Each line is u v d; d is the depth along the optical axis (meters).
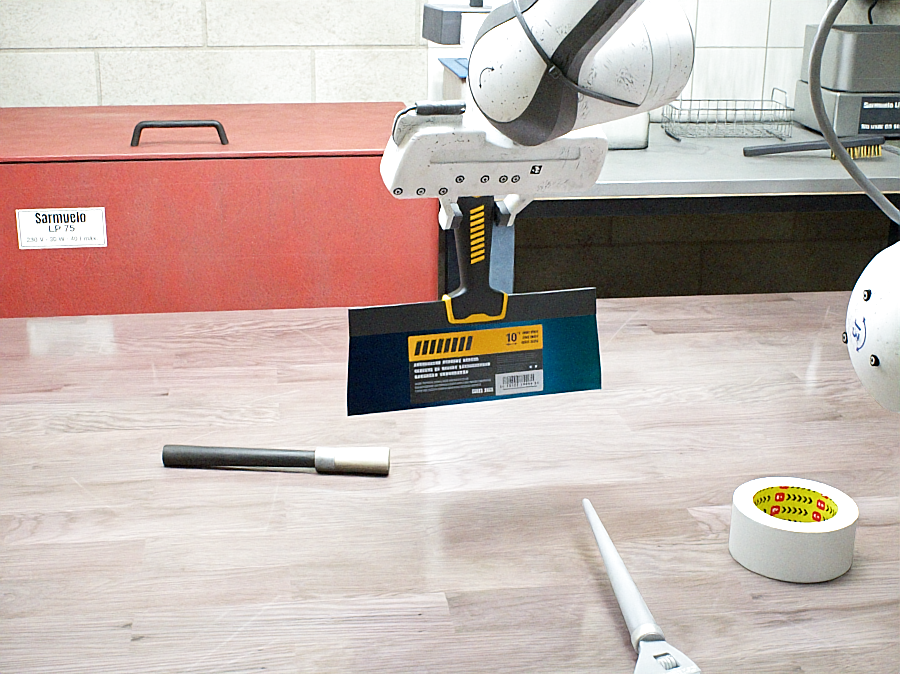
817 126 2.420
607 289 2.643
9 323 1.760
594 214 2.059
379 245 2.002
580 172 1.142
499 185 1.121
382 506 1.241
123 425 1.423
